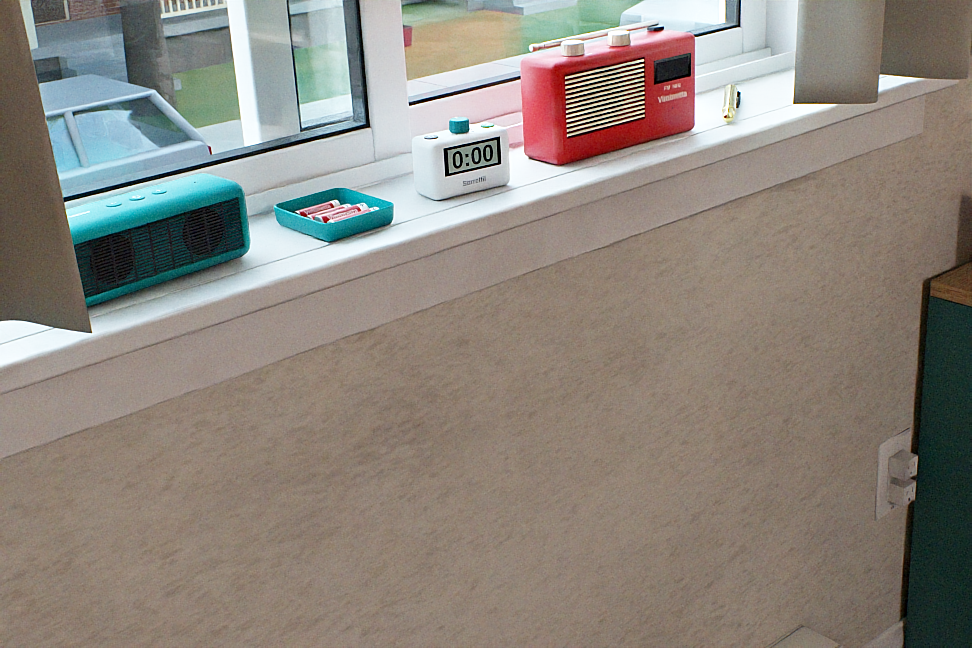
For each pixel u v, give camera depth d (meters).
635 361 1.433
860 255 1.662
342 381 1.181
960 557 1.847
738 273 1.512
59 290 0.867
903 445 1.837
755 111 1.477
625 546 1.501
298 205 1.202
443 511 1.302
